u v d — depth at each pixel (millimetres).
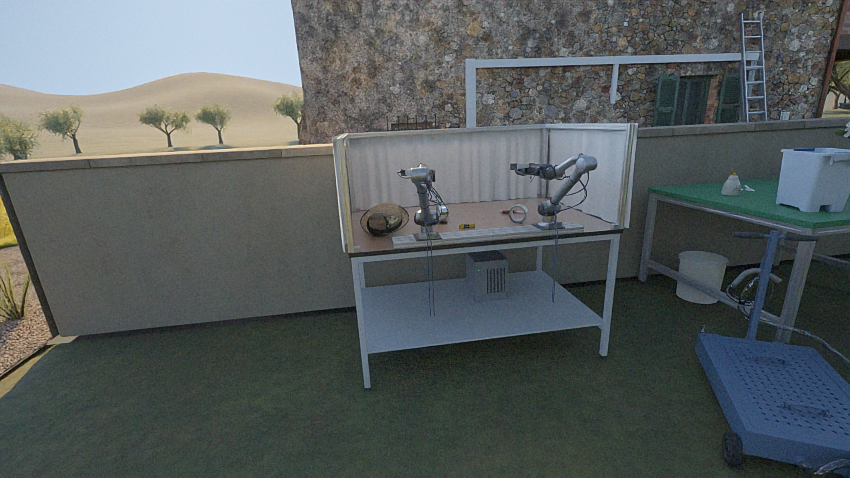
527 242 2115
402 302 2780
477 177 2993
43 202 2704
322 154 2871
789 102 8030
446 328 2405
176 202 2834
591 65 7221
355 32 6477
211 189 2845
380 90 6786
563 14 6891
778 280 2141
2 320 3331
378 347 2235
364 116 6873
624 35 7156
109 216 2793
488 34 6791
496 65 6882
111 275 2911
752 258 3761
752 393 1816
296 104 37432
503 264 2676
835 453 1503
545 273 3175
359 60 6604
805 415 1670
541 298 2743
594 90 7350
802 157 2296
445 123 7121
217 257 2991
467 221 2480
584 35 7042
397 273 3251
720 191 2973
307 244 3067
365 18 6437
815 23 7652
